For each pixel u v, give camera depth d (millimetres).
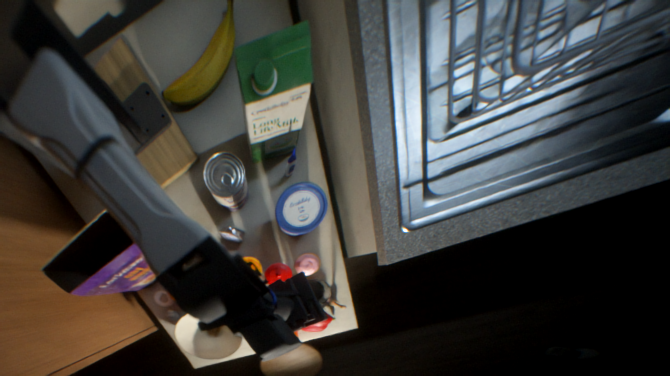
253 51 280
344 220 538
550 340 1367
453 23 260
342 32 309
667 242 1046
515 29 210
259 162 470
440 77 298
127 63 393
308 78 291
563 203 364
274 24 369
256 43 277
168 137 446
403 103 309
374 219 413
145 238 190
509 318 1302
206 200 514
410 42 280
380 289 1249
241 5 360
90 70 172
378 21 274
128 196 179
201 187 501
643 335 1314
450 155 341
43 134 172
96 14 367
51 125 169
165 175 481
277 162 469
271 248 565
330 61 358
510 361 1470
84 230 334
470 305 1271
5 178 453
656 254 1076
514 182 351
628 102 300
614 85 294
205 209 525
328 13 320
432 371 1553
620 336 1326
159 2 377
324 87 402
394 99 307
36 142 180
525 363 1472
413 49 283
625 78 290
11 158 484
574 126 317
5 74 405
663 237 1036
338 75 352
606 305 1227
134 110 420
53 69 155
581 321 1287
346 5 285
